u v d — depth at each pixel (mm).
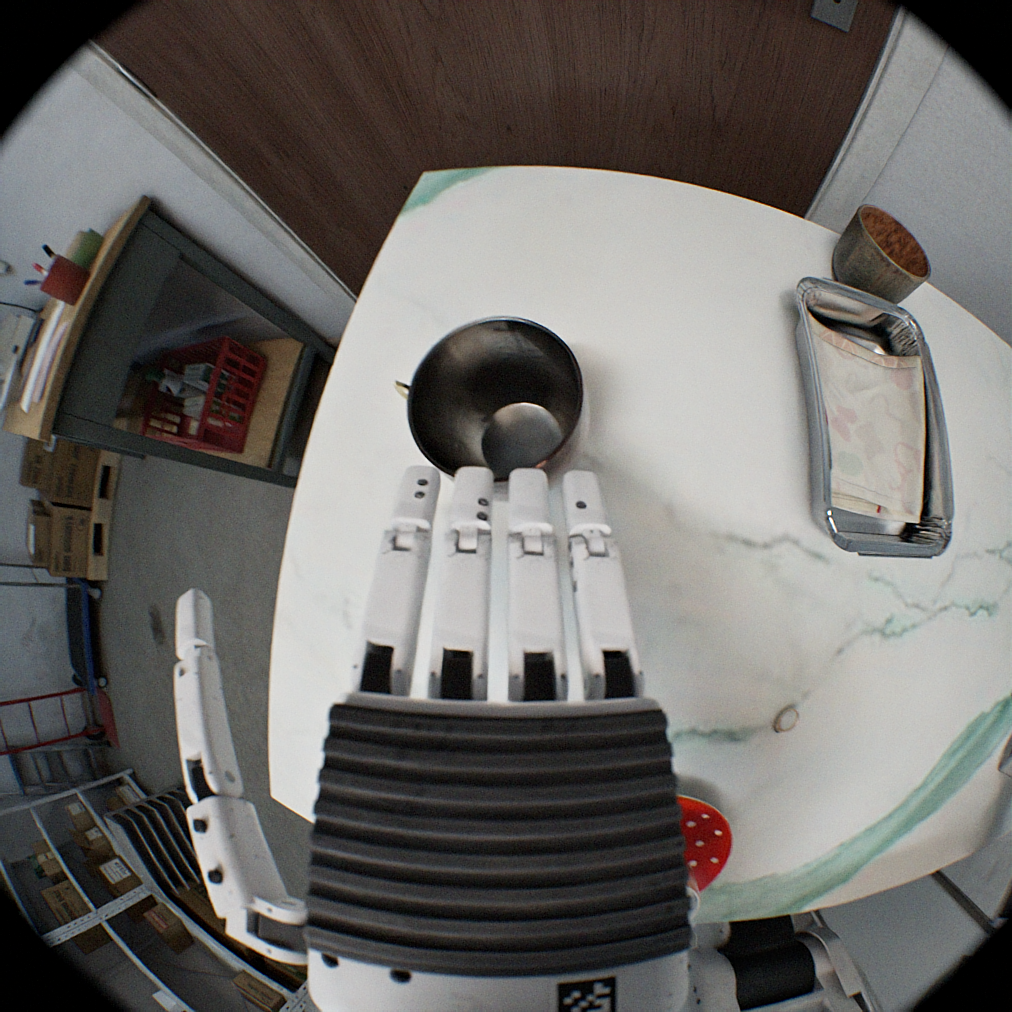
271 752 299
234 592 1161
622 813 60
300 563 306
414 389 196
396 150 376
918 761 182
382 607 101
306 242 592
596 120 301
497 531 278
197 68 126
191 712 78
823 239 246
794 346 248
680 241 272
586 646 98
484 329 202
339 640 293
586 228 289
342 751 64
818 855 193
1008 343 249
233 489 1199
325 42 167
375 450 301
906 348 202
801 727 221
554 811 60
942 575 202
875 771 196
